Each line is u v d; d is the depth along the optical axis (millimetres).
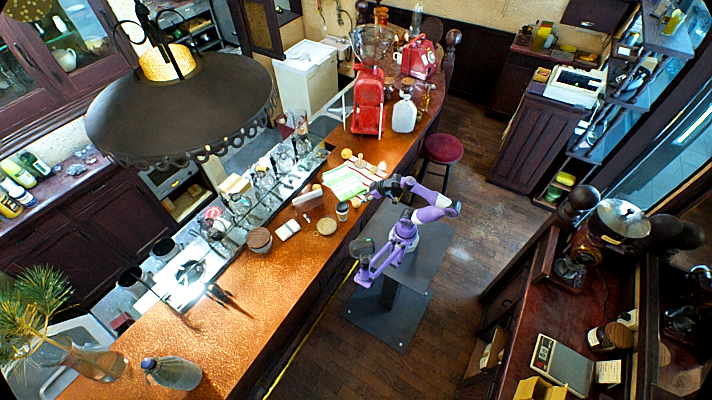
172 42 4230
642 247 1251
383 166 1779
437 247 1510
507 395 1109
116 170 1988
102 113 619
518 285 1602
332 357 2051
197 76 630
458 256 2531
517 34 3172
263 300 1278
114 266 2267
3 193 1582
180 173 2441
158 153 570
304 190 1666
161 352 1148
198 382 1069
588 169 2388
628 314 1165
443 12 3415
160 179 2420
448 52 2400
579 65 2810
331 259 1444
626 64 1996
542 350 1181
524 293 1377
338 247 1461
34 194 1753
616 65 2210
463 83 3852
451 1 3295
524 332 1250
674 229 1126
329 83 3216
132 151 571
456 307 2260
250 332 1196
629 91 1988
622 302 1271
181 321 1223
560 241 1494
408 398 1895
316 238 1472
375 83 1691
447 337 2126
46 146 1832
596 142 2183
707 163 1164
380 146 1890
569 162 2759
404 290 2334
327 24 3184
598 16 2507
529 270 1544
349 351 2074
